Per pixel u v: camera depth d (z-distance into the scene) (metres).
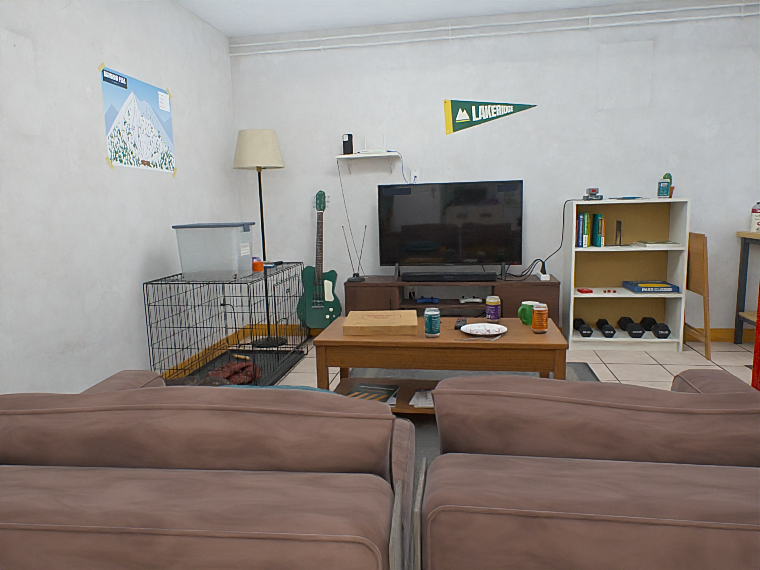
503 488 0.681
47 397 0.871
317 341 2.329
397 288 3.578
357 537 0.603
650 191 3.614
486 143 3.738
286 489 0.694
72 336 2.356
